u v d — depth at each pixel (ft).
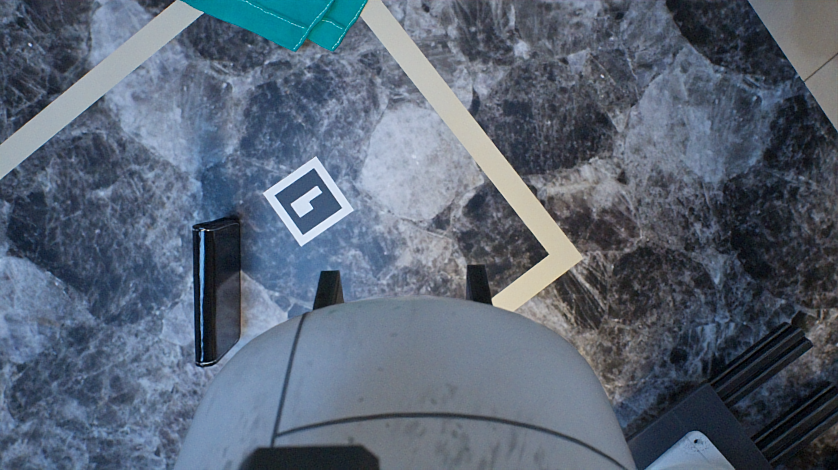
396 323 0.280
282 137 1.386
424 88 1.380
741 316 1.468
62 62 1.353
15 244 1.400
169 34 1.351
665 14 1.375
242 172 1.393
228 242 1.316
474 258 1.433
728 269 1.452
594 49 1.380
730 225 1.439
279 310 1.436
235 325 1.389
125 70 1.358
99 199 1.392
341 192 1.404
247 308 1.433
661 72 1.390
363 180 1.403
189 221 1.404
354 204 1.409
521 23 1.369
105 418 1.457
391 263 1.429
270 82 1.370
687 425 1.407
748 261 1.451
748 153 1.419
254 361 0.285
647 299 1.456
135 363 1.442
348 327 0.282
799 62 3.793
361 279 1.432
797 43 3.778
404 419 0.229
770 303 1.466
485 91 1.385
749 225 1.440
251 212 1.405
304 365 0.264
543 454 0.226
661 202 1.428
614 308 1.457
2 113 1.363
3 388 1.441
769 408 1.499
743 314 1.467
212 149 1.385
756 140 1.416
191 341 1.439
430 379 0.248
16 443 1.459
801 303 1.468
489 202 1.417
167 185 1.392
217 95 1.370
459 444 0.221
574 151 1.408
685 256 1.446
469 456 0.217
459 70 1.378
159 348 1.439
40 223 1.396
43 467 1.468
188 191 1.395
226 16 1.317
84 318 1.426
